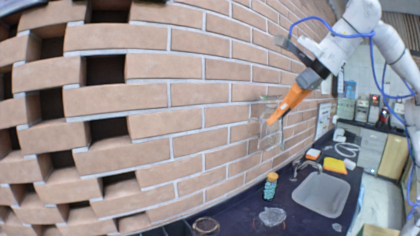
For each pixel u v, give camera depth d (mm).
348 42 206
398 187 1154
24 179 154
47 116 249
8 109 124
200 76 401
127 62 289
